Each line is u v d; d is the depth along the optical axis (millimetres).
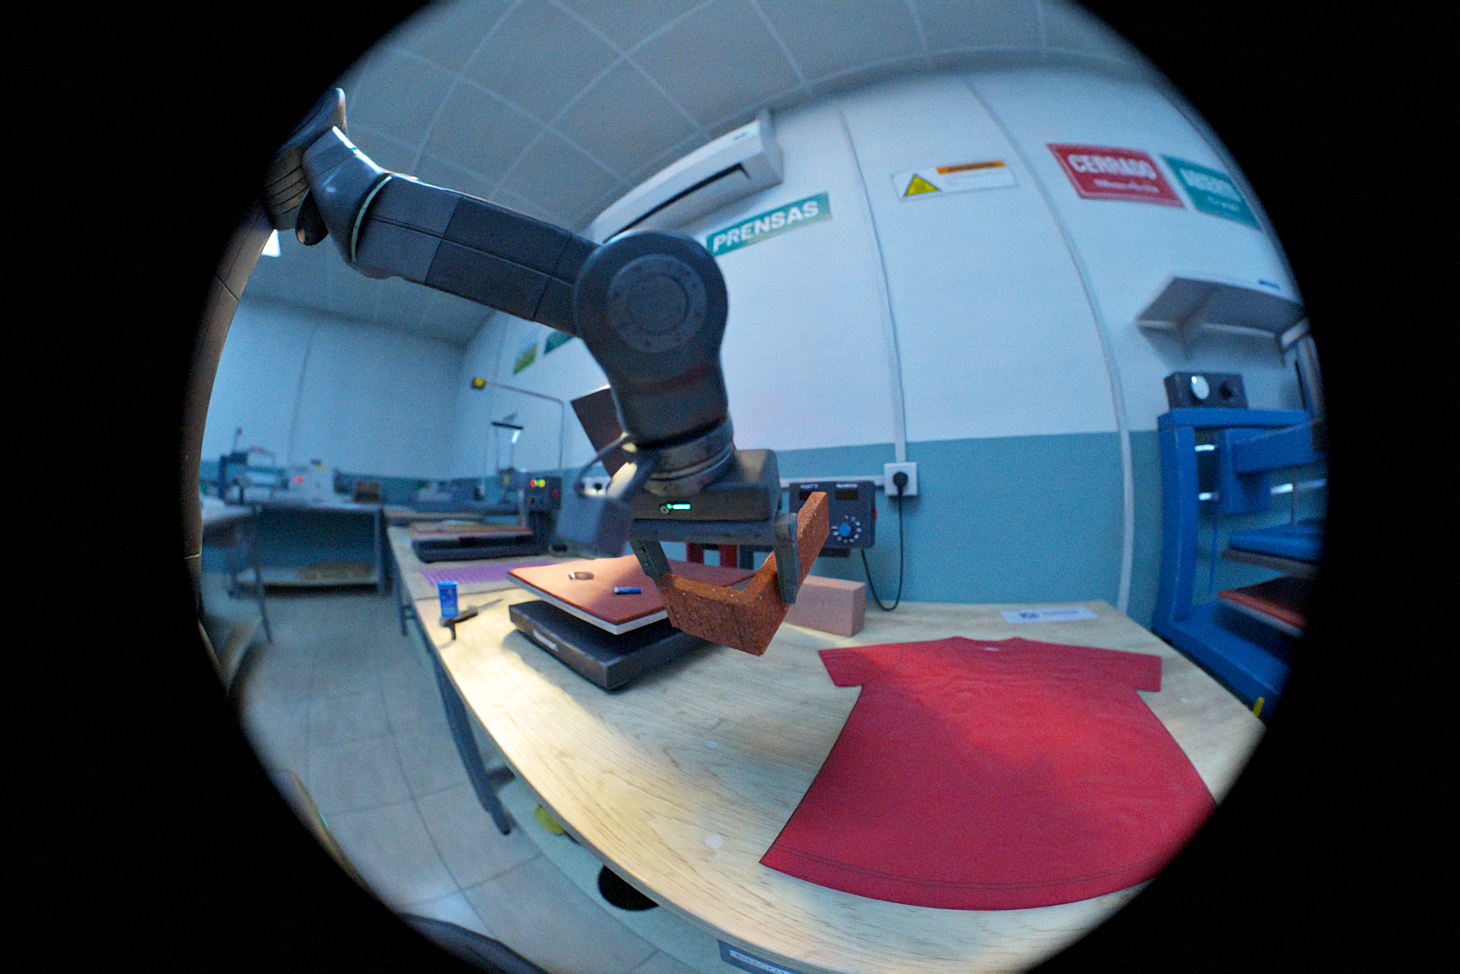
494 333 2646
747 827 181
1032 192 627
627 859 136
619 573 636
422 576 735
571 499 133
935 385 802
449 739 800
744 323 1116
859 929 78
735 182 1068
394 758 547
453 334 2993
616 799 199
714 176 1069
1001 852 105
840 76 883
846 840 157
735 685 432
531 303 168
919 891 96
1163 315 419
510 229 141
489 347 2673
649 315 139
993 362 725
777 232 1075
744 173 1046
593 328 133
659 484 190
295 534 1469
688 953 205
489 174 1203
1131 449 526
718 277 148
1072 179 540
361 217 78
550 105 898
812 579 699
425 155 853
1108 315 548
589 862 405
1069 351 617
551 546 1606
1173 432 379
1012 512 686
